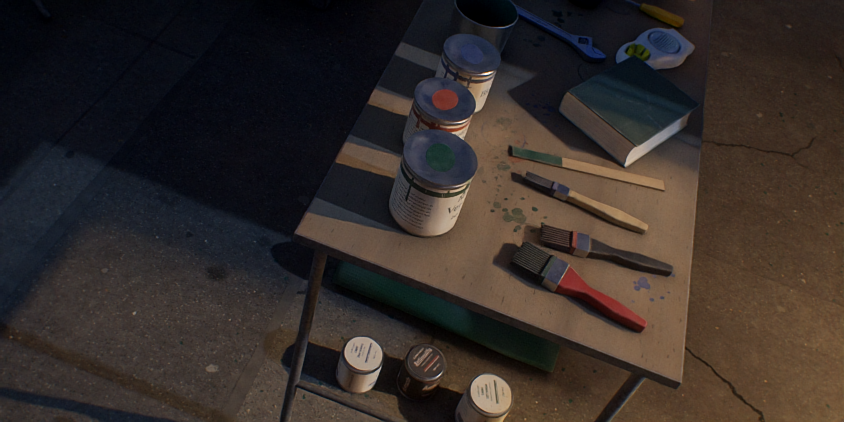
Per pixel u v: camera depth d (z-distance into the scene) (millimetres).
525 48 1642
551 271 1250
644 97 1536
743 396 2181
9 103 2232
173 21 2607
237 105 2433
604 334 1221
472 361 2051
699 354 2238
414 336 2057
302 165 2340
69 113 2260
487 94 1464
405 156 1187
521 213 1342
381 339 2029
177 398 1807
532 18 1701
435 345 2055
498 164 1405
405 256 1227
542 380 2063
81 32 2476
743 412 2148
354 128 1378
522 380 2049
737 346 2289
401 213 1239
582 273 1289
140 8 2609
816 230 2694
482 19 1605
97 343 1845
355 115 2526
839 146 3036
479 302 1205
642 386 2124
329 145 2417
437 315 2035
